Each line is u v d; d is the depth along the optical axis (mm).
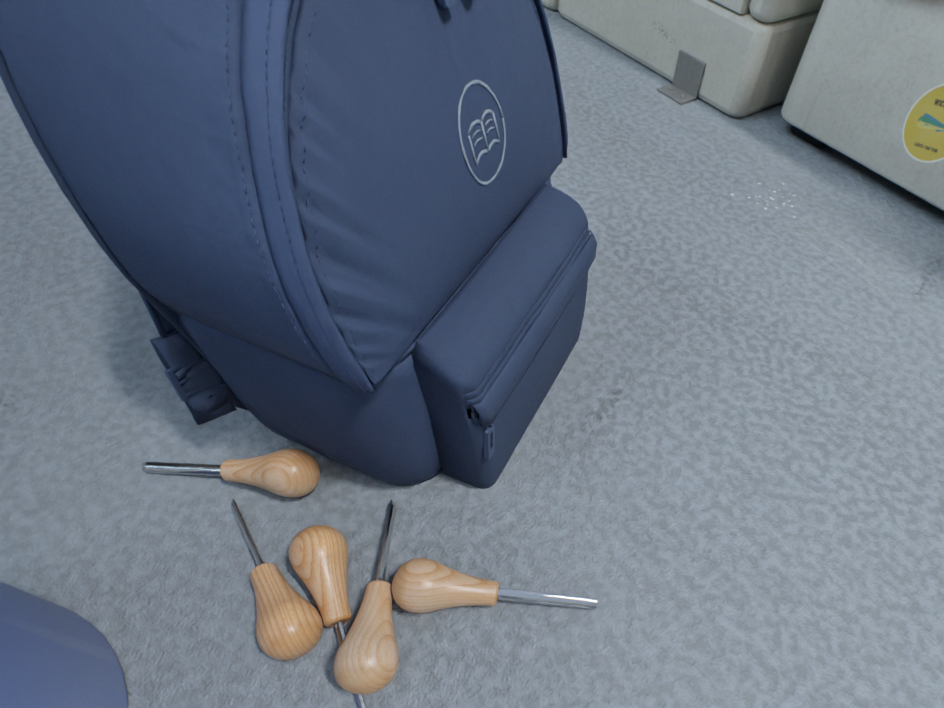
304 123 208
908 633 399
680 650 380
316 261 233
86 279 533
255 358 316
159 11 186
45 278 530
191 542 397
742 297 591
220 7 188
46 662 283
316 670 356
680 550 422
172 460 432
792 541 433
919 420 513
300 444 449
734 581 411
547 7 982
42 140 226
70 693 290
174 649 357
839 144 729
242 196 213
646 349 537
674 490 451
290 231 217
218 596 377
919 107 636
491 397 338
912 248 664
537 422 479
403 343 299
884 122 673
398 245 263
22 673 263
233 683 348
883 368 547
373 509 422
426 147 258
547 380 462
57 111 211
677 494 449
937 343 573
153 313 323
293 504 419
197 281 251
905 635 398
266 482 394
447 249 298
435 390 330
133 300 523
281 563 393
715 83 797
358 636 327
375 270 258
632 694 362
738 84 770
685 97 828
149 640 359
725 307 580
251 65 192
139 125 205
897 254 655
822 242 657
